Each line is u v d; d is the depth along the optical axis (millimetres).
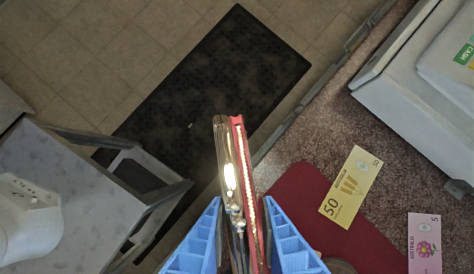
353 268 475
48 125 728
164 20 1552
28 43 1510
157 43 1534
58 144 654
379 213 501
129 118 1473
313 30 1574
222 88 1506
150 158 1310
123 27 1539
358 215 495
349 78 531
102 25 1536
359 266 485
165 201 866
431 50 385
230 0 1580
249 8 1578
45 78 1489
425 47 421
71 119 1466
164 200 862
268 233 115
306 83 1534
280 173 504
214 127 141
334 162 510
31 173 643
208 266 93
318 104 523
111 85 1496
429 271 488
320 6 1594
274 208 133
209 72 1515
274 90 1514
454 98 399
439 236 498
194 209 1429
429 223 501
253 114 1493
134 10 1553
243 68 1524
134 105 1486
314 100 524
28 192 629
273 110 1508
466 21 387
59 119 1464
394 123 492
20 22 1523
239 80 1515
